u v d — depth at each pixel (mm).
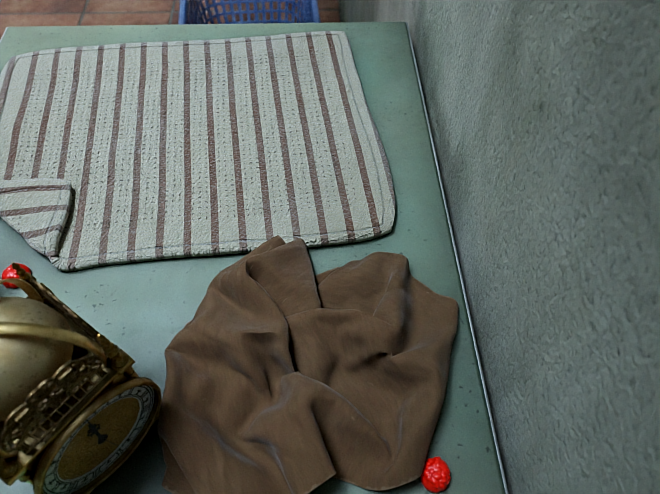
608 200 232
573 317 266
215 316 372
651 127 202
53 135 491
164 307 400
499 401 377
